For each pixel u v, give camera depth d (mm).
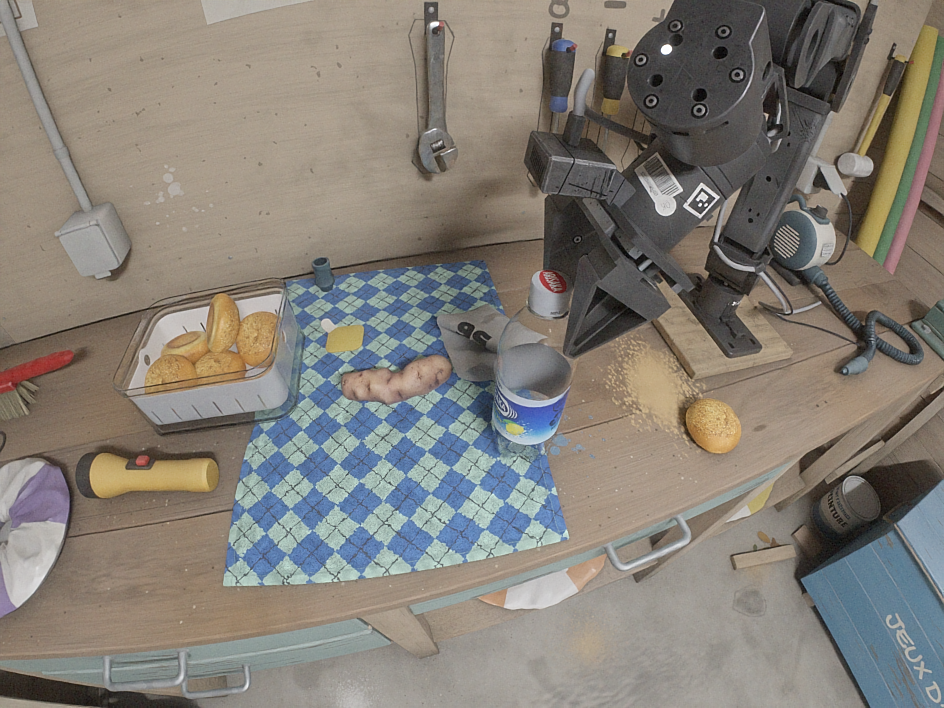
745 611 1087
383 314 602
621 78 532
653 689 949
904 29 578
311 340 561
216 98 428
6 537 318
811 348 626
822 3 164
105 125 387
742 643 1022
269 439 453
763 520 1295
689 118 160
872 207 911
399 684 941
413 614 491
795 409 533
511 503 424
